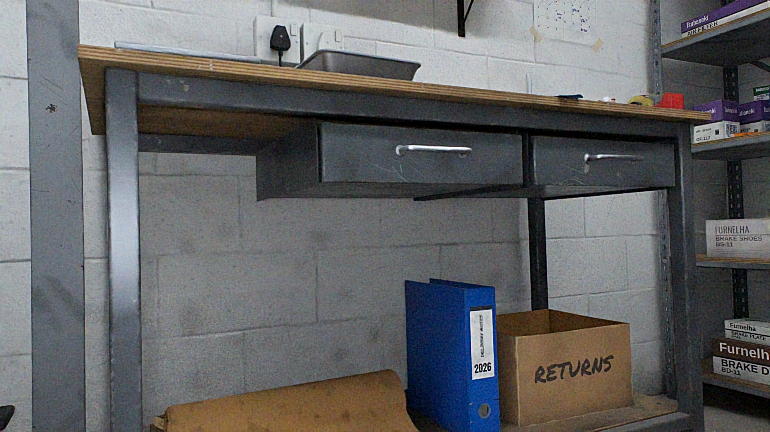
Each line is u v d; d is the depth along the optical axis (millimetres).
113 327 763
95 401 1269
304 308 1495
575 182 1161
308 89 905
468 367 1149
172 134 1282
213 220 1398
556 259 1900
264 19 1430
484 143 1060
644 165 1256
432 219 1684
